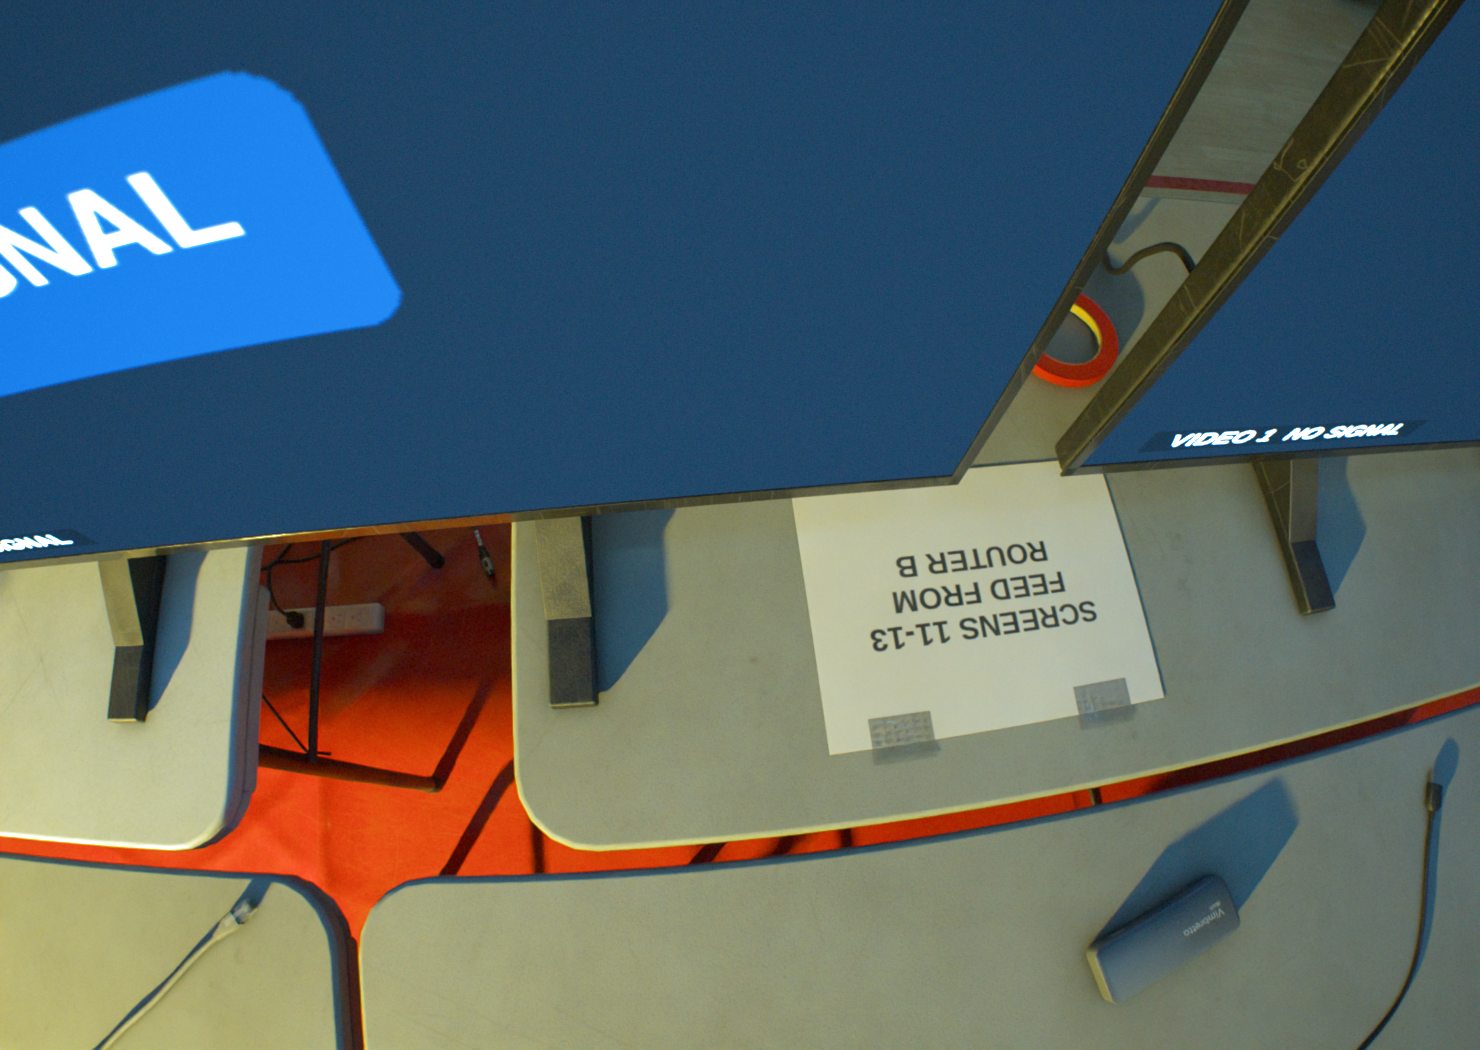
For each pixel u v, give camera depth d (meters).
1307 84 2.061
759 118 0.221
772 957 0.479
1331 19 2.293
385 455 0.395
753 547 0.592
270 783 1.194
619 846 0.508
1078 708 0.544
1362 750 0.527
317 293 0.268
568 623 0.551
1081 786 0.524
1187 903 0.472
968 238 0.281
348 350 0.305
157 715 0.528
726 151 0.233
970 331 0.342
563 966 0.474
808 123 0.224
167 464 0.369
